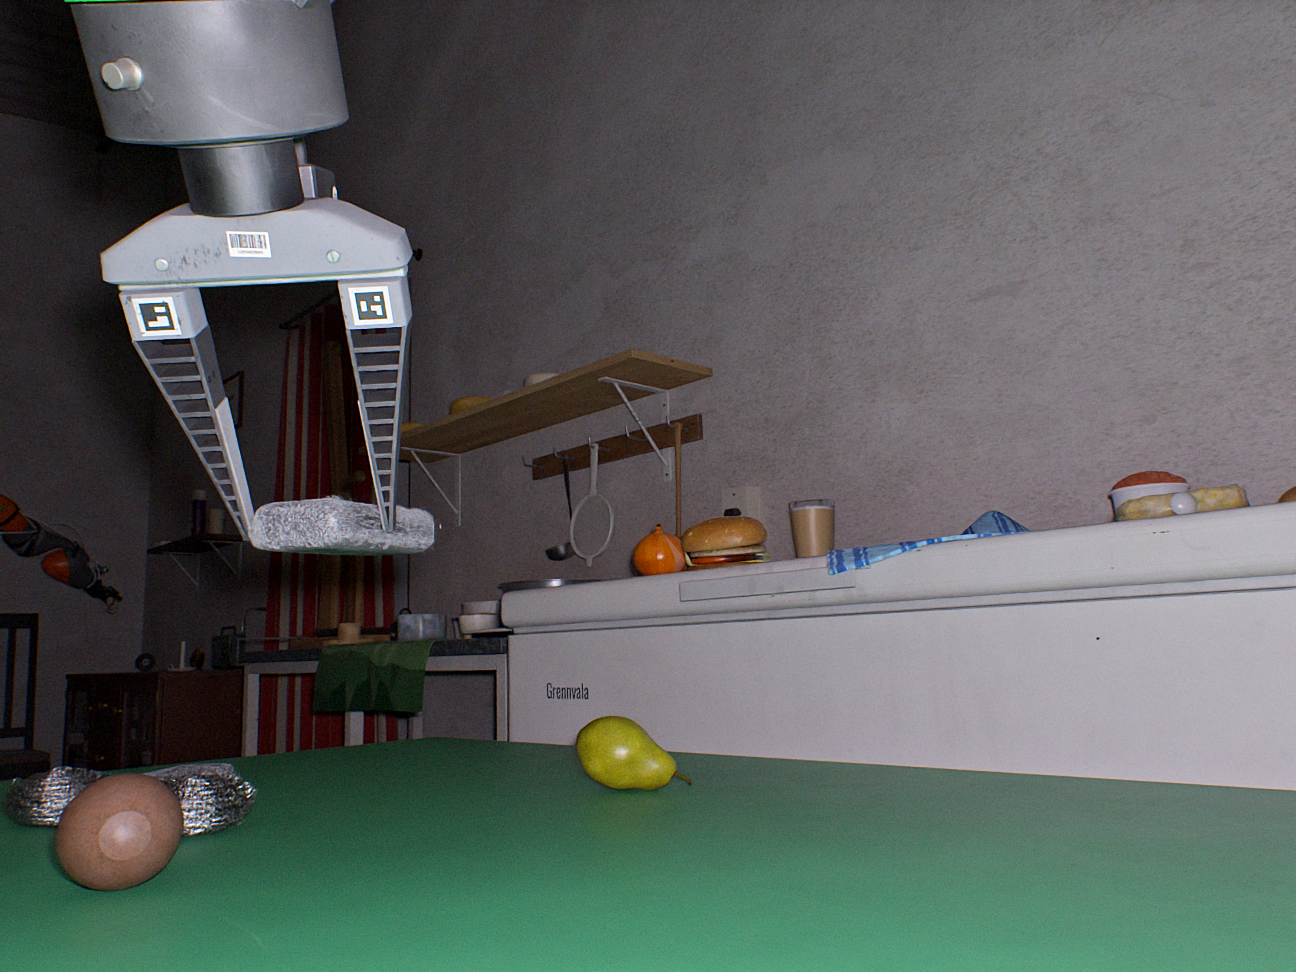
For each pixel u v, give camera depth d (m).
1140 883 0.452
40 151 5.117
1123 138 1.587
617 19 2.600
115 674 3.865
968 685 0.960
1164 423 1.503
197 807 0.651
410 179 3.377
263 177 0.423
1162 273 1.524
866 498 1.890
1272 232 1.417
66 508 4.965
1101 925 0.389
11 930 0.439
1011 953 0.359
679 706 1.246
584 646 1.395
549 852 0.569
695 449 2.243
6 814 0.796
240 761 1.161
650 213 2.432
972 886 0.457
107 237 5.284
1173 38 1.543
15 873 0.563
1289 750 0.760
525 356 2.775
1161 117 1.546
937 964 0.349
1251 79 1.456
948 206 1.814
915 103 1.887
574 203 2.668
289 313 4.054
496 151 2.985
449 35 3.264
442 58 3.286
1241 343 1.434
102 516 5.073
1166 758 0.823
